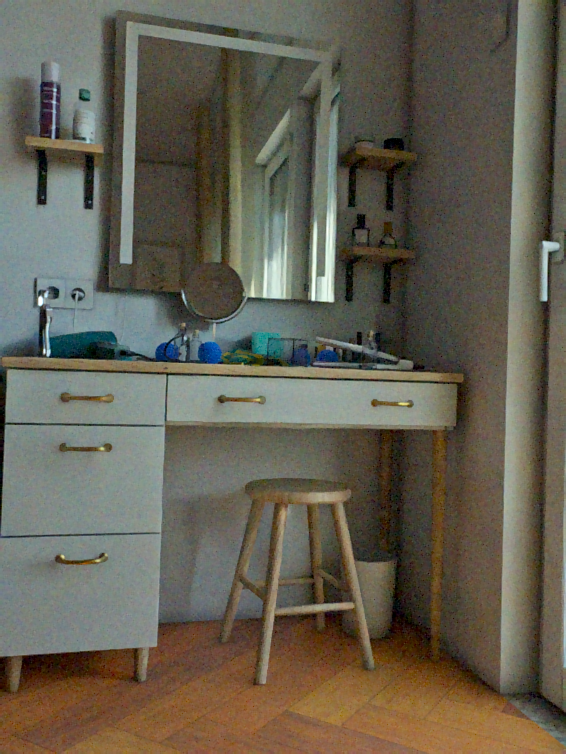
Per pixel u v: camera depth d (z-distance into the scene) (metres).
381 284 2.312
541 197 1.741
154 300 2.135
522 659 1.722
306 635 2.065
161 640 1.992
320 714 1.571
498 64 1.807
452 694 1.697
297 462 2.240
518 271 1.725
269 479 2.019
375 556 2.198
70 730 1.471
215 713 1.562
